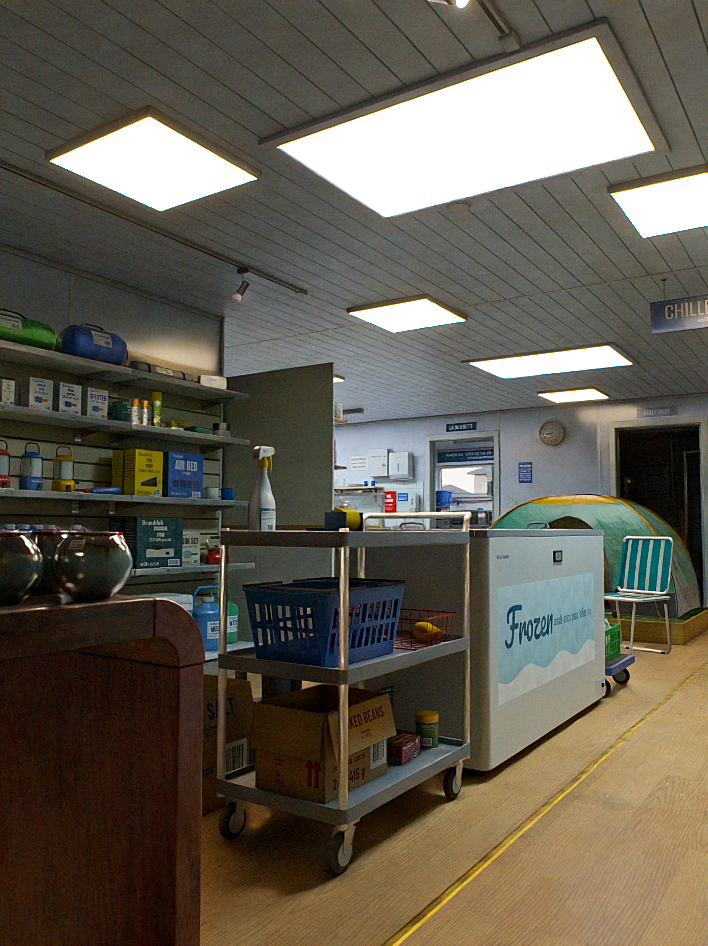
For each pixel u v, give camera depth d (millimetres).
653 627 5869
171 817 870
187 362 4976
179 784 871
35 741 1020
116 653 938
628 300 4819
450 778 2438
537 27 2185
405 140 2821
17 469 3910
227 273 4354
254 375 5099
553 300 4835
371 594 2168
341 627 1931
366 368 6930
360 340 5900
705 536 7922
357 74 2426
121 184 3139
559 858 2007
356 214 3526
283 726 2068
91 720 958
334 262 4168
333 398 4730
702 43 2243
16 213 3510
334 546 1955
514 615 2849
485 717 2631
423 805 2402
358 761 2132
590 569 3683
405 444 10025
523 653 2912
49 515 4072
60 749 989
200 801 897
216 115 2673
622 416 8489
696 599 6913
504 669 2752
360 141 2831
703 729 3312
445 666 2721
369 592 2157
